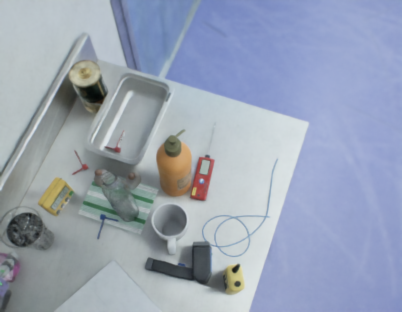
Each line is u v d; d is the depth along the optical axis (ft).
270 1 7.417
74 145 3.249
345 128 6.524
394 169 6.268
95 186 3.120
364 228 5.974
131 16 7.387
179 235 2.659
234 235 2.971
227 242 2.955
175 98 3.367
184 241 2.966
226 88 6.830
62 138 3.272
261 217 3.010
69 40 3.156
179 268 2.759
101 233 3.003
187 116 3.308
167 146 2.452
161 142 3.237
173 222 2.992
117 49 4.076
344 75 6.853
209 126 3.273
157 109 3.334
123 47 4.153
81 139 3.265
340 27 7.183
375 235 5.935
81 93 3.068
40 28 2.752
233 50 7.081
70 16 3.053
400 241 5.896
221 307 2.805
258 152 3.185
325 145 6.434
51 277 2.906
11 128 2.827
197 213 3.034
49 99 3.013
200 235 2.977
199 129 3.266
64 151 3.233
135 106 3.349
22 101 2.842
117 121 3.306
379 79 6.809
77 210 3.067
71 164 3.194
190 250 2.943
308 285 5.725
